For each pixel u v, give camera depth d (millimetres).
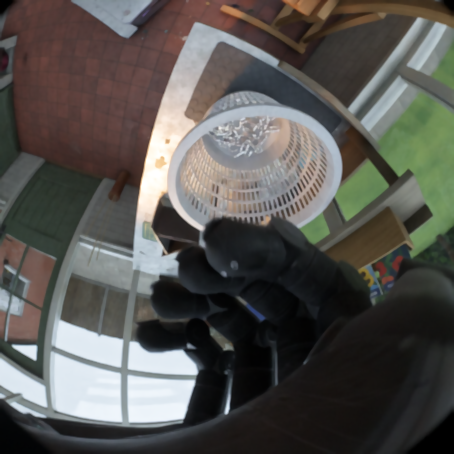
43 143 1212
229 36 289
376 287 294
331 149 232
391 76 376
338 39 625
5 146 829
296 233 87
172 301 86
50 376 450
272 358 88
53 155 1358
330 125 458
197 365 96
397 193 224
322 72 753
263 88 390
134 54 841
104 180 1660
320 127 207
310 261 78
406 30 192
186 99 413
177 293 90
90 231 1308
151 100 1145
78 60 738
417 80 269
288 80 368
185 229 698
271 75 361
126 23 512
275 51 890
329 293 73
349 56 558
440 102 225
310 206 359
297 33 763
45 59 584
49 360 532
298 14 412
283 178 449
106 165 1572
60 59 660
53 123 1086
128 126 1288
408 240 213
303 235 91
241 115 199
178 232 677
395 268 264
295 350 72
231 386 79
